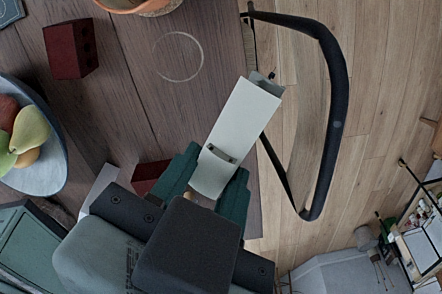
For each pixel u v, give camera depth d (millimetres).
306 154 391
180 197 86
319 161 344
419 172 1458
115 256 76
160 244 68
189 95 327
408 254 1233
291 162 484
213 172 155
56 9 232
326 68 992
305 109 365
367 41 883
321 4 799
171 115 349
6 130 278
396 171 1446
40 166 373
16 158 286
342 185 1531
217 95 327
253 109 138
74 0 228
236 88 138
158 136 375
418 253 1588
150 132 369
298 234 1959
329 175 296
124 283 70
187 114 348
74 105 332
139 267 60
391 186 1556
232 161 154
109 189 98
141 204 100
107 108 338
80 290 70
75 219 549
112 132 369
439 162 1315
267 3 816
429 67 918
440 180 1107
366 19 816
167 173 136
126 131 368
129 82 311
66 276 65
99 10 241
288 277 2563
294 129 1227
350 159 1368
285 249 2149
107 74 302
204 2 243
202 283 64
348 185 1533
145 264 61
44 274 391
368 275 1934
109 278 69
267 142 643
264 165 1402
